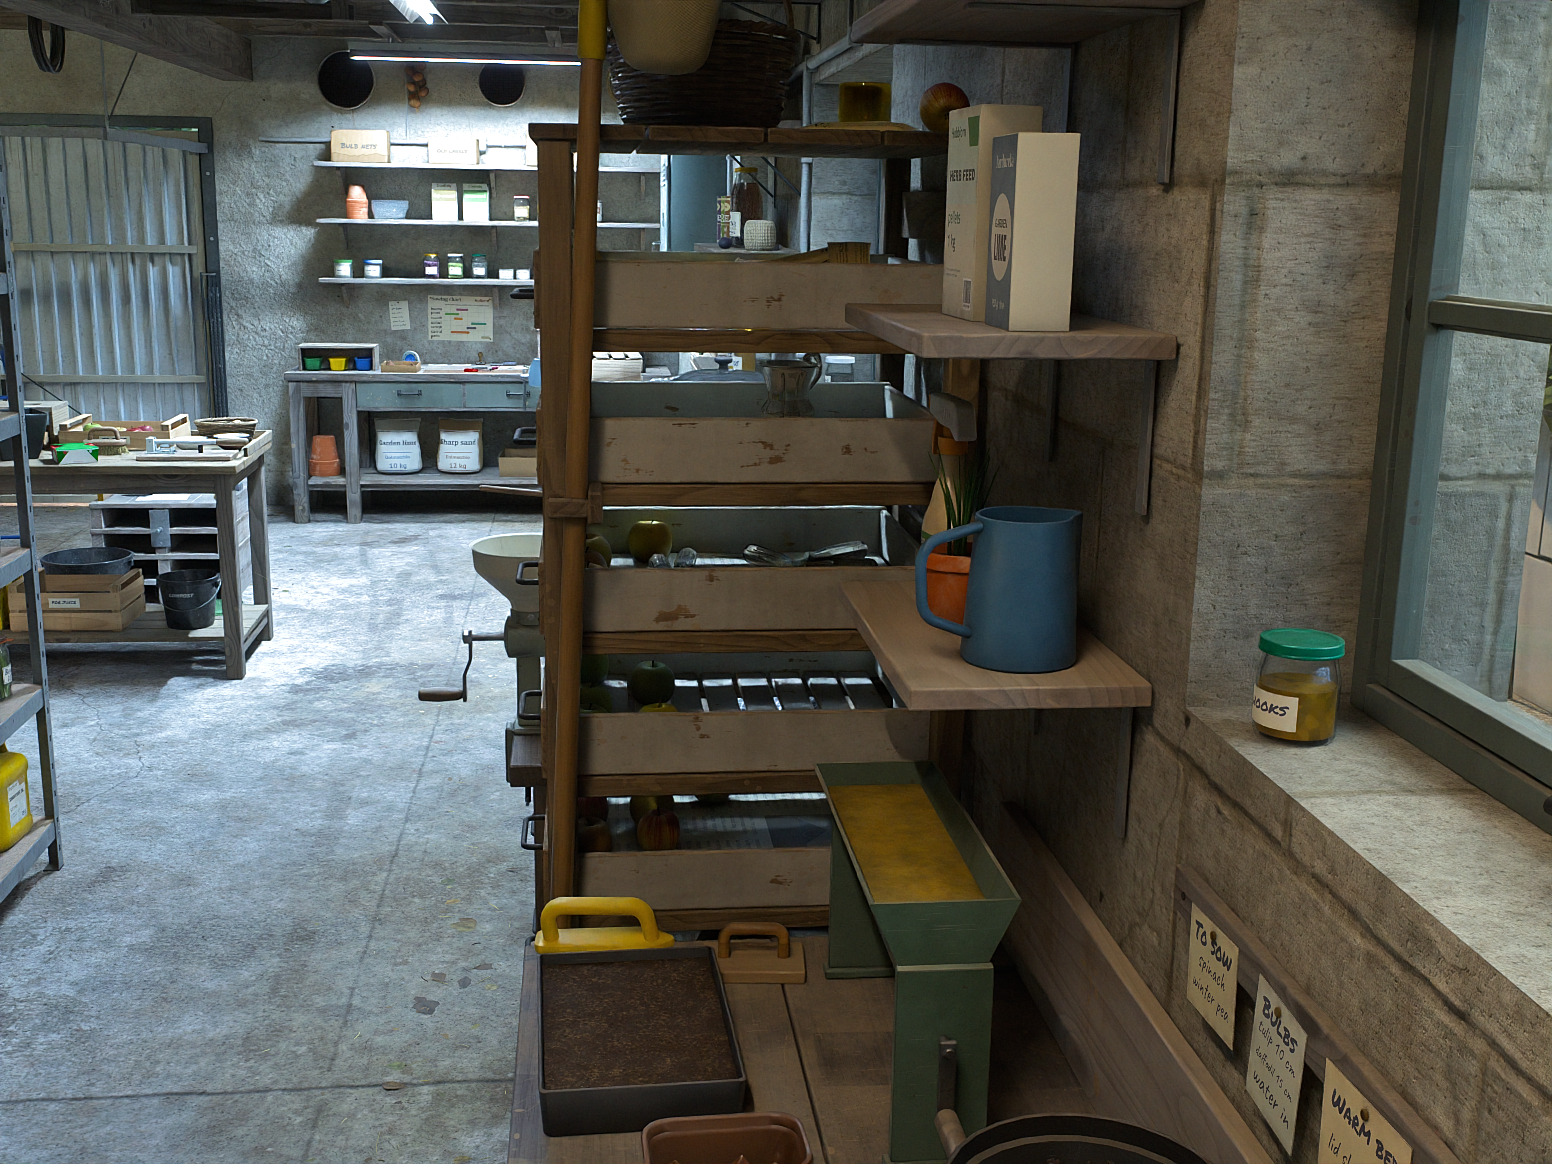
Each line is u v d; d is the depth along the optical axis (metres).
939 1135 1.469
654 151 2.408
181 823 4.640
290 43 8.922
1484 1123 0.968
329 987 3.689
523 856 4.447
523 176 9.212
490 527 8.932
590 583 2.164
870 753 2.261
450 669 6.211
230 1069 3.335
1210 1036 1.397
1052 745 1.868
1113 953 1.603
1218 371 1.383
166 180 9.073
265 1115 3.170
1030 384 1.948
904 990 1.485
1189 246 1.430
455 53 8.406
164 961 3.801
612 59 2.270
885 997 1.869
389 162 9.001
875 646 1.665
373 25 7.884
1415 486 1.364
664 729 2.221
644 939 1.924
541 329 2.041
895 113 2.782
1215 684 1.447
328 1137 3.100
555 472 2.082
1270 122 1.341
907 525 2.532
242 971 3.759
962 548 1.702
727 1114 1.521
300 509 8.936
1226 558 1.422
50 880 4.240
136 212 9.093
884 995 1.874
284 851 4.453
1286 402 1.396
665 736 2.223
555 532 2.100
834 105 3.776
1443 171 1.307
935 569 1.693
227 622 5.981
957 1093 1.515
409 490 9.536
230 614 5.976
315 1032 3.489
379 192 9.146
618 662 2.658
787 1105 1.641
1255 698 1.365
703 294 2.096
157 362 9.275
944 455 1.803
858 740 2.255
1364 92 1.344
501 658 6.372
